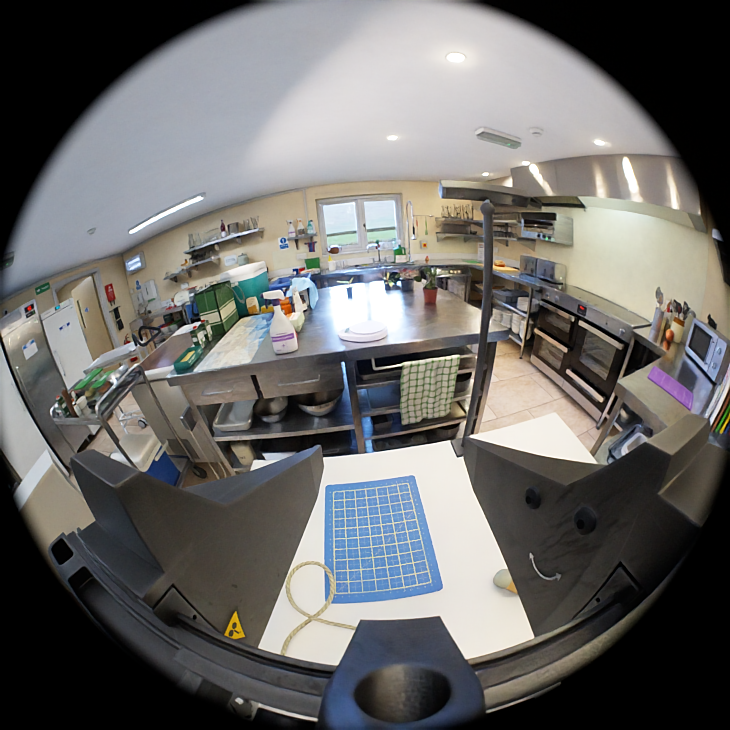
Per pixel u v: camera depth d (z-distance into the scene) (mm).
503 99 619
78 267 1657
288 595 302
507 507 53
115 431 1812
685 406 336
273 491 57
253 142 1139
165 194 1413
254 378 1107
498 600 251
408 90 712
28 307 635
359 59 446
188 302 3033
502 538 53
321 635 234
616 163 640
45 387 927
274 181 2309
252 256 3324
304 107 832
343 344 1060
